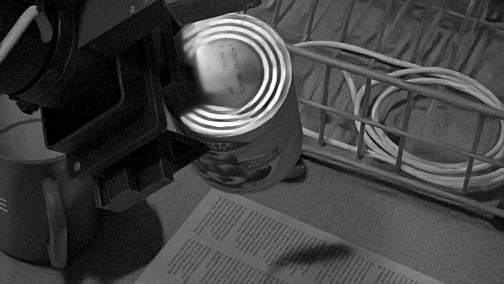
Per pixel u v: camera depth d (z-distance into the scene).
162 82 0.652
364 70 0.837
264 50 0.687
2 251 0.851
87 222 0.841
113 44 0.614
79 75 0.620
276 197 0.905
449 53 1.044
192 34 0.696
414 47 0.978
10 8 0.586
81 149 0.652
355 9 1.083
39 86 0.613
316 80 0.972
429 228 0.890
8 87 0.608
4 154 0.784
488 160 0.843
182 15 0.575
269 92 0.677
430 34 1.024
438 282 0.852
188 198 0.899
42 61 0.603
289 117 0.702
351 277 0.850
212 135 0.671
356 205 0.903
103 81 0.631
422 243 0.878
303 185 0.915
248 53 0.687
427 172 0.933
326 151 0.908
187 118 0.677
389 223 0.891
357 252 0.868
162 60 0.652
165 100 0.683
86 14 0.615
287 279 0.846
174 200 0.897
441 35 1.062
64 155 0.786
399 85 0.831
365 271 0.855
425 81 0.971
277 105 0.674
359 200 0.907
